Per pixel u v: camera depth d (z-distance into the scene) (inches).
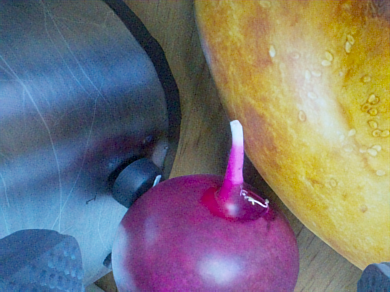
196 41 7.15
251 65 5.35
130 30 6.79
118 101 6.43
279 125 5.61
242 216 6.63
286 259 7.00
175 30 7.20
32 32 5.58
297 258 7.46
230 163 6.12
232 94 5.65
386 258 6.01
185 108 7.99
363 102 5.50
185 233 6.20
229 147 8.06
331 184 5.85
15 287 2.63
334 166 5.75
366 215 5.87
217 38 5.29
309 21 5.18
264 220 6.86
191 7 6.86
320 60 5.40
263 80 5.41
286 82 5.42
